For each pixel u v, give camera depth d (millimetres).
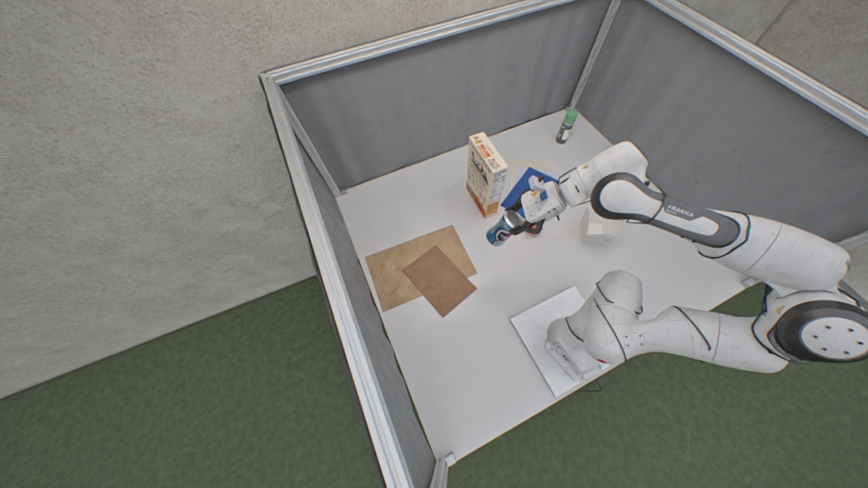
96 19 664
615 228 1137
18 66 672
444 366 995
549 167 1389
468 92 1217
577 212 1274
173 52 766
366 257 1189
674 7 968
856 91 1581
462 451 883
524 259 1174
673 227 529
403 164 1402
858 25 1494
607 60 1300
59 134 806
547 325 1036
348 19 868
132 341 1757
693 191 1189
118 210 1056
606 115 1421
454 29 949
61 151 840
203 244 1359
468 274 1147
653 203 537
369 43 887
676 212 522
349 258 974
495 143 1474
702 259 1160
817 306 442
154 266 1345
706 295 1092
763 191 978
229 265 1556
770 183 954
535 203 762
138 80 783
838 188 819
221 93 889
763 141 925
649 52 1128
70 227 1033
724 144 1029
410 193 1337
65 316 1369
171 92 835
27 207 922
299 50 881
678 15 968
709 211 502
